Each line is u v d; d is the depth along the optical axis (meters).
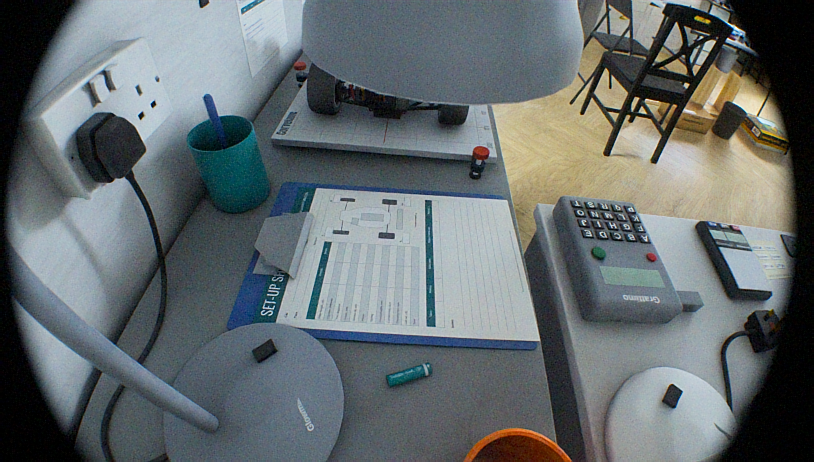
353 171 0.519
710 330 0.361
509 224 0.455
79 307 0.288
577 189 1.794
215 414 0.266
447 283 0.388
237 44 0.539
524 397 0.311
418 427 0.291
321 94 0.516
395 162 0.539
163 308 0.345
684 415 0.276
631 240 0.394
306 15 0.129
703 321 0.369
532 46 0.108
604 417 0.299
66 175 0.245
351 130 0.547
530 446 0.217
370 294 0.374
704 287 0.402
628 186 1.840
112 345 0.153
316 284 0.379
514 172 1.861
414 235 0.434
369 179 0.508
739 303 0.386
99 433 0.260
